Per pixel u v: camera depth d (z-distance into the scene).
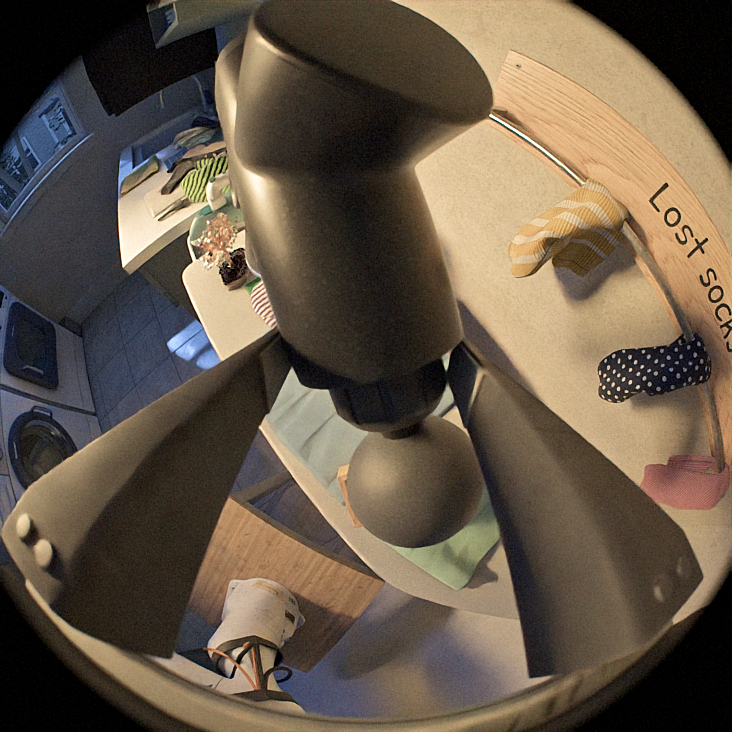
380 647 0.514
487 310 0.508
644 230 0.144
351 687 0.358
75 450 0.781
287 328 0.078
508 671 0.217
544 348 0.423
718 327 0.089
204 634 0.836
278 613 0.341
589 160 0.153
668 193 0.088
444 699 0.218
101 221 0.962
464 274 0.502
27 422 0.495
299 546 0.457
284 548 0.453
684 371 0.124
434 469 0.092
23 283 0.633
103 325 1.340
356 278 0.064
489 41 0.113
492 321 0.514
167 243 0.521
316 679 0.428
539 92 0.132
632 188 0.128
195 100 0.770
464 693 0.213
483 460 0.064
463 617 0.481
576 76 0.082
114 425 1.167
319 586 0.432
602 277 0.246
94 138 0.486
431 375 0.086
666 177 0.079
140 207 0.523
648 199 0.117
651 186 0.104
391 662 0.424
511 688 0.166
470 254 0.452
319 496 0.375
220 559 0.429
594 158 0.145
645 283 0.186
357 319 0.067
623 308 0.236
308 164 0.050
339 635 0.392
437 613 0.560
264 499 1.157
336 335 0.069
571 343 0.359
